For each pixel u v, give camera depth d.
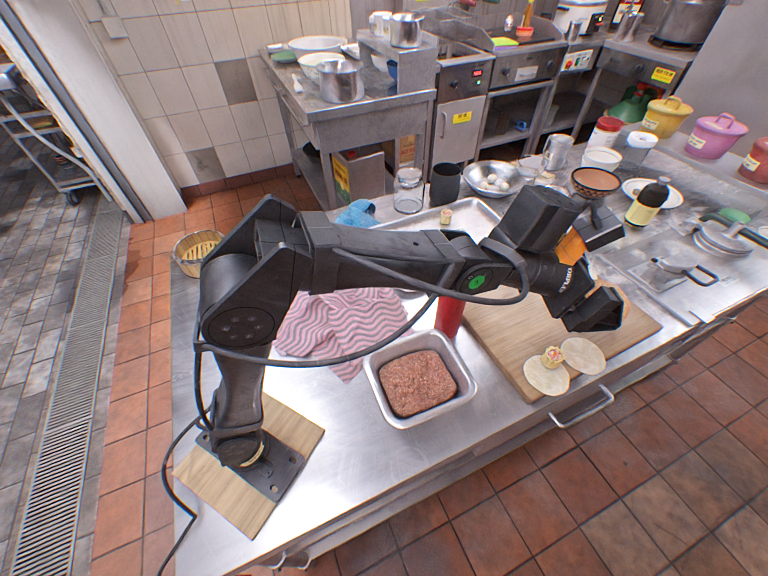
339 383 0.644
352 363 0.657
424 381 0.618
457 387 0.606
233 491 0.516
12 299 1.920
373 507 0.825
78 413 1.455
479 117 2.370
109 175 2.112
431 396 0.595
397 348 0.630
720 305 0.743
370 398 0.622
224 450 0.437
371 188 1.938
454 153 2.501
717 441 1.329
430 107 2.169
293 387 0.640
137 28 1.836
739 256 0.834
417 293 0.795
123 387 1.535
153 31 1.870
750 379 1.502
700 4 1.933
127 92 1.990
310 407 0.613
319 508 0.506
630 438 1.343
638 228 0.944
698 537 1.124
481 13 2.528
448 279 0.352
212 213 2.454
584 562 1.088
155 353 1.655
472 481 1.252
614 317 0.451
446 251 0.342
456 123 2.325
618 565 1.081
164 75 2.022
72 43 1.655
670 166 1.174
